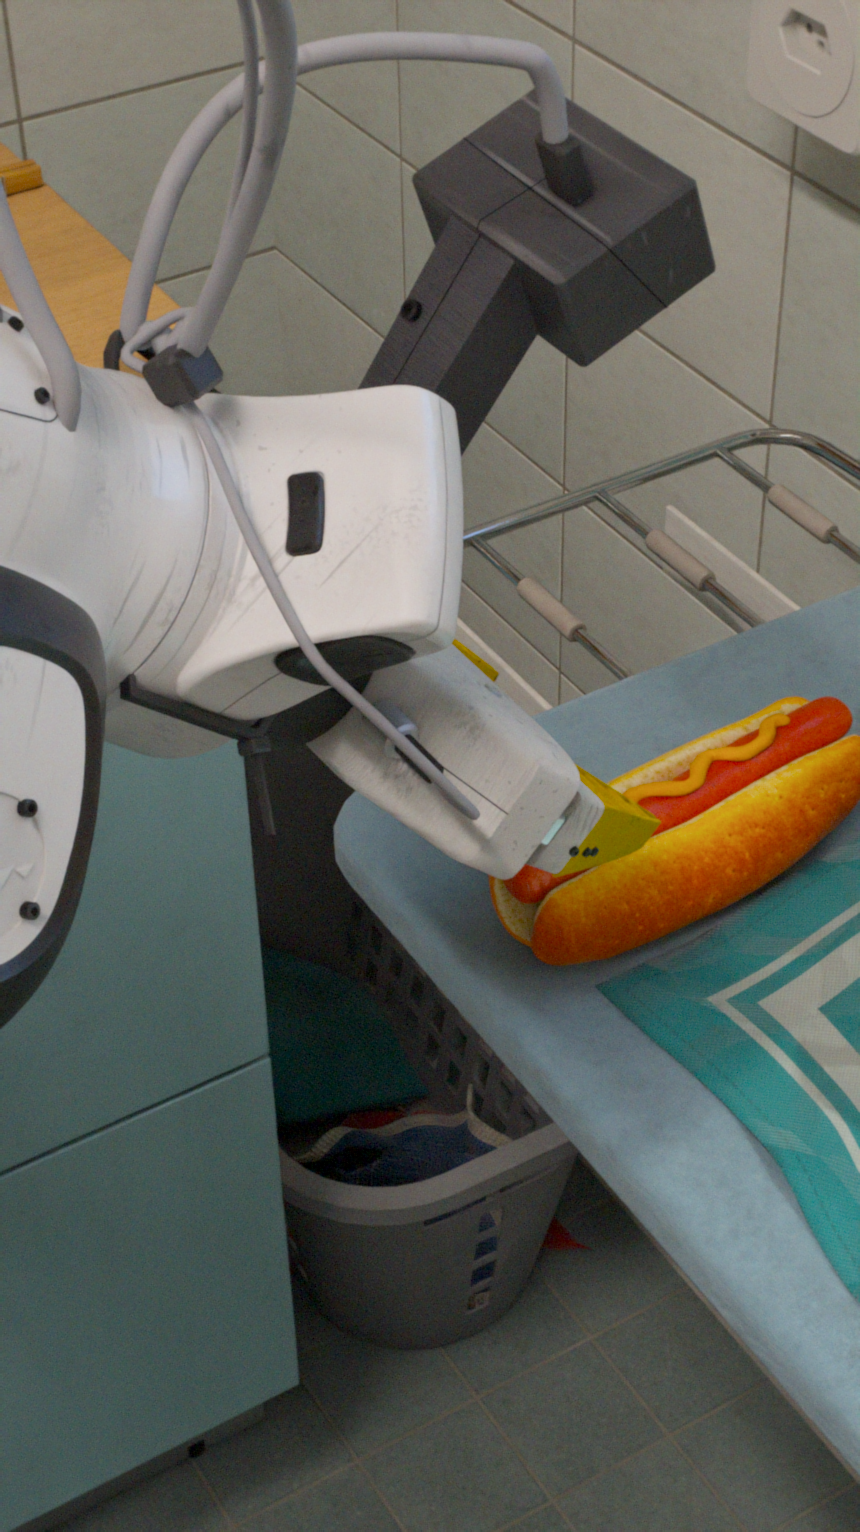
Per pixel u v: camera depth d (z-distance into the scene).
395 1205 1.518
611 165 0.595
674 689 0.910
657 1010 0.774
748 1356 1.721
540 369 1.491
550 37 1.346
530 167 0.603
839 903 0.813
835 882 0.821
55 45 1.596
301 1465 1.657
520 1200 1.621
